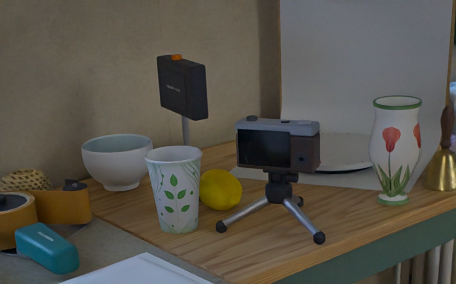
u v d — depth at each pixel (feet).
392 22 4.588
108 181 4.155
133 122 4.616
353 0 4.623
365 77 4.788
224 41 4.834
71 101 4.327
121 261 3.017
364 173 4.281
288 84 5.001
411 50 4.613
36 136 4.265
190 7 4.606
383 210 3.782
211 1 4.683
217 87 4.913
